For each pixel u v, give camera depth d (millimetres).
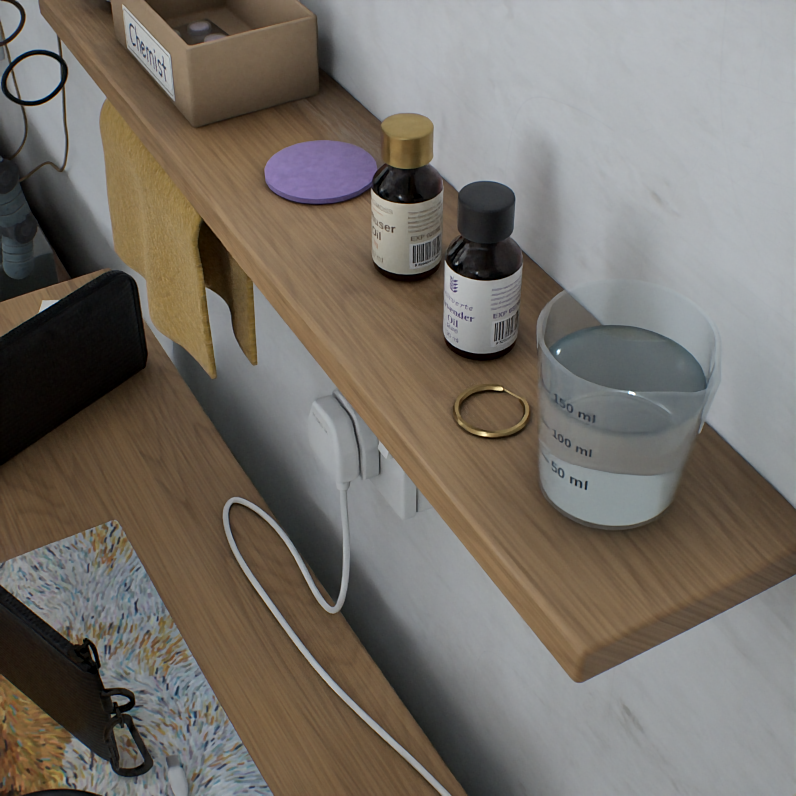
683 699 647
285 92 747
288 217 665
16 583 993
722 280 513
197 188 689
